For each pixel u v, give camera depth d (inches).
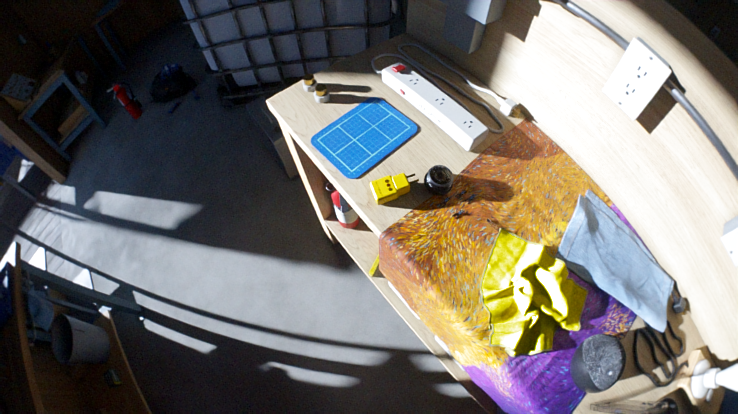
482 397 32.42
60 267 52.61
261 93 68.82
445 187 18.62
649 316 13.48
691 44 6.99
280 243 55.77
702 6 39.04
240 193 60.98
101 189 63.78
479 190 19.65
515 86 21.82
